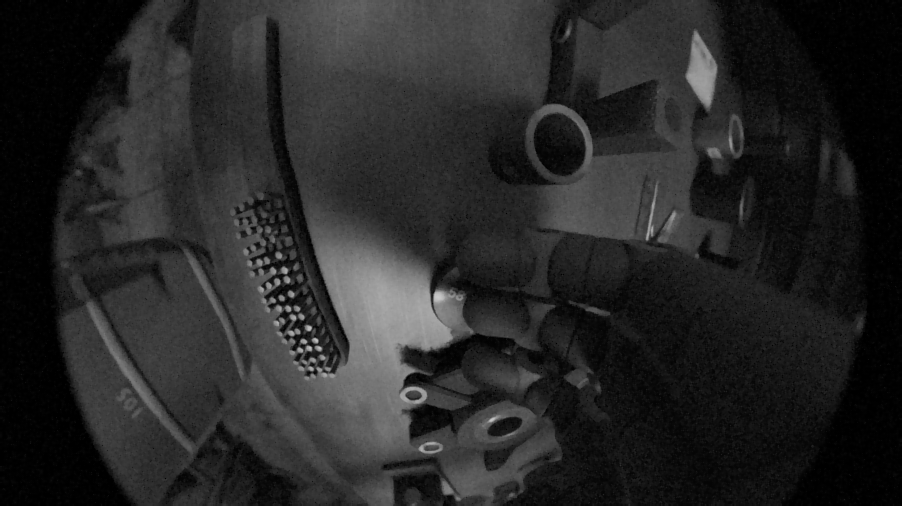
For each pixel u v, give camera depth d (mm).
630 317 56
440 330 188
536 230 90
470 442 186
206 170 110
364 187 143
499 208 164
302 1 85
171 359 212
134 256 177
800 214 131
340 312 168
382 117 130
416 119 135
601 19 88
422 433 189
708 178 172
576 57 106
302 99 114
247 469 1505
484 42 122
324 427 209
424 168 147
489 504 394
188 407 224
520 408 179
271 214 106
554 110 91
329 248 151
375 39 109
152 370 170
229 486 961
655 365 51
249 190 112
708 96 151
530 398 95
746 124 178
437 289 157
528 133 93
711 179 168
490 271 85
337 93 118
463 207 160
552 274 78
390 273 165
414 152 142
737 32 121
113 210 550
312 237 146
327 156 131
